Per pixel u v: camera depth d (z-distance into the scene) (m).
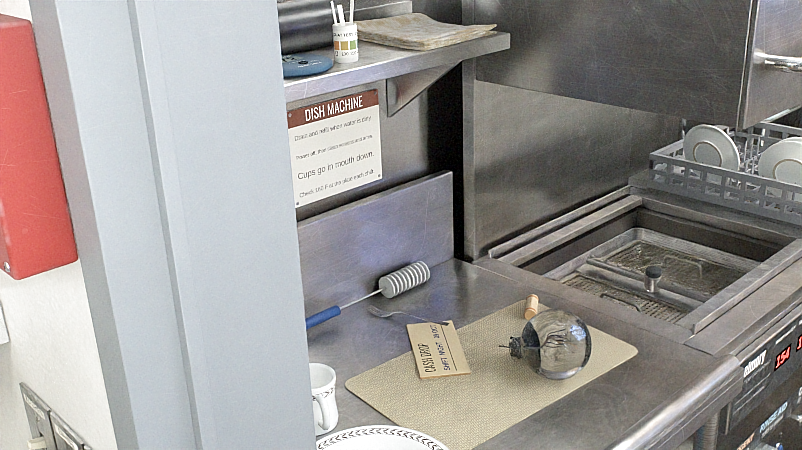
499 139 1.988
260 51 0.647
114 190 0.594
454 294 1.879
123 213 0.603
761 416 1.892
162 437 0.676
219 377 0.700
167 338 0.655
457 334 1.711
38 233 0.616
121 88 0.578
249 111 0.654
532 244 2.112
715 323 1.720
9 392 0.930
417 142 1.938
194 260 0.654
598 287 2.127
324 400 1.379
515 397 1.501
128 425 0.665
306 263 1.731
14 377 0.895
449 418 1.451
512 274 1.961
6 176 0.590
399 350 1.669
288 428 0.770
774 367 1.805
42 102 0.594
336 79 1.365
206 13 0.608
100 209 0.590
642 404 1.473
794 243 2.060
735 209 2.273
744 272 2.166
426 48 1.502
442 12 1.888
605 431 1.407
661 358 1.607
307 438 0.791
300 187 1.730
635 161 2.531
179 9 0.593
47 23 0.552
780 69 1.431
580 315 1.771
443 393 1.520
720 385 1.512
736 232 2.203
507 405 1.479
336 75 1.363
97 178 0.583
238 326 0.701
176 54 0.600
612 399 1.490
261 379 0.733
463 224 2.128
